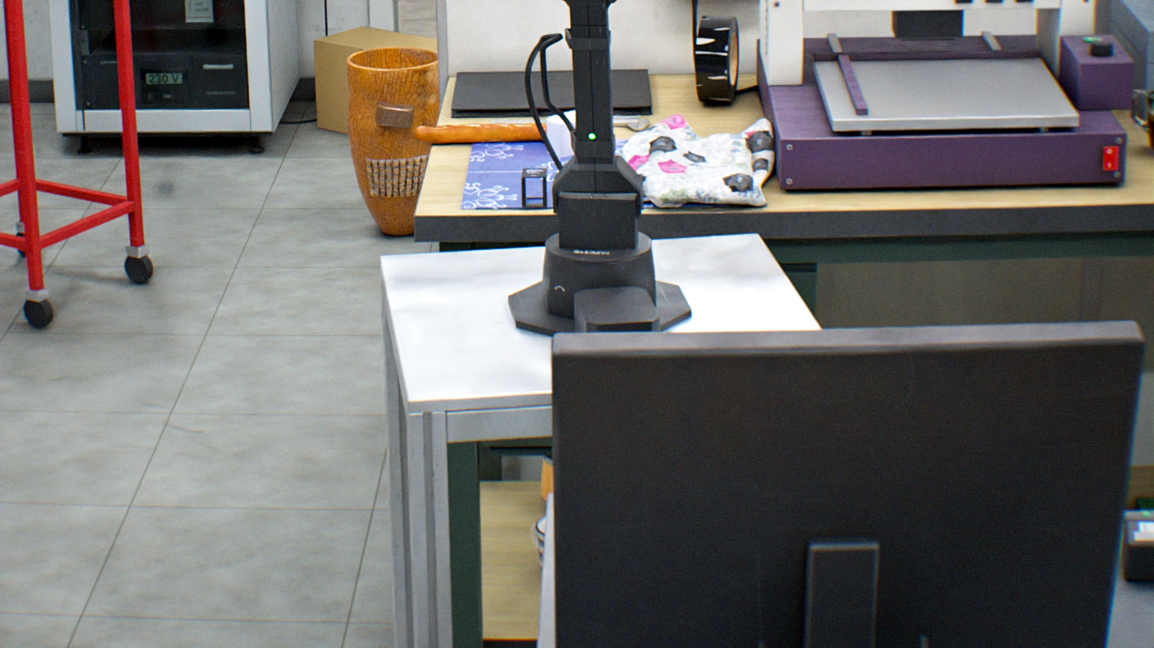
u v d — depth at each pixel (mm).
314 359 5125
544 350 2695
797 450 1601
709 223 3202
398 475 3060
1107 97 3299
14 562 4184
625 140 3531
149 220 6094
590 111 2715
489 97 3743
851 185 3246
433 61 5904
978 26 3841
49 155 6686
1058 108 3234
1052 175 3218
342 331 5285
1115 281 3918
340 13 7099
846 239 3230
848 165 3240
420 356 2691
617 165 2743
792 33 3481
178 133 6625
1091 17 3436
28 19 7186
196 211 6156
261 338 5257
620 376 1591
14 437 4743
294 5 7042
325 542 4244
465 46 3922
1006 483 1599
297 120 6958
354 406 4863
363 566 4144
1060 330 1572
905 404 1583
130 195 5581
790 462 1605
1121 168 3208
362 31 6898
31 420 4828
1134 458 3986
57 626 3941
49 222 6099
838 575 1617
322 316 5381
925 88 3363
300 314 5398
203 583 4094
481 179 3371
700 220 3202
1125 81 3291
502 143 3539
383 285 3002
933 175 3233
